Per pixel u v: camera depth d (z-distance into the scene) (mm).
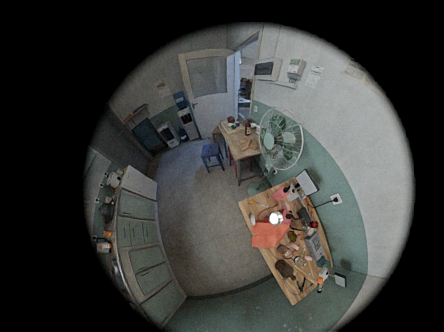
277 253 463
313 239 450
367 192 173
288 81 272
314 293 245
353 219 273
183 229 994
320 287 140
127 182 416
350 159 241
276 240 466
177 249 835
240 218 1191
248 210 572
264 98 589
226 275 803
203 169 1456
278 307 266
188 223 1049
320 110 263
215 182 1376
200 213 1143
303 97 293
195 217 1106
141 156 1022
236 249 1000
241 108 3196
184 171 1398
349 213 306
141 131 665
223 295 575
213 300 466
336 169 356
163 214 1009
